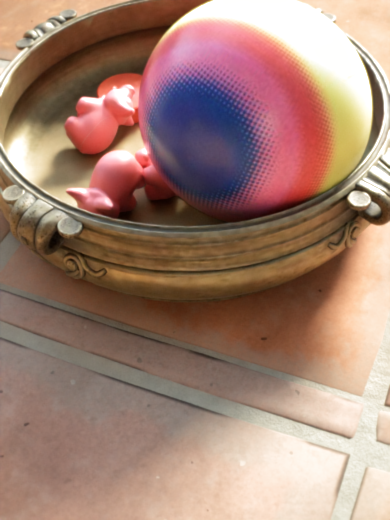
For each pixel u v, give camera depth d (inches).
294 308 28.82
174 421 25.57
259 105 24.11
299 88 24.18
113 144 34.95
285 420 25.52
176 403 26.06
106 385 26.65
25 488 23.89
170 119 25.52
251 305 28.99
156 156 27.11
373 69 31.85
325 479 23.85
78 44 36.34
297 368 26.94
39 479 24.12
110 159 30.33
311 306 28.85
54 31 34.98
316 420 25.39
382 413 25.48
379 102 31.20
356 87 25.52
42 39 34.52
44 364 27.32
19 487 23.91
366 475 23.88
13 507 23.41
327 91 24.56
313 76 24.35
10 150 34.08
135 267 26.76
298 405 25.84
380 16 43.96
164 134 25.98
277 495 23.54
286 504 23.30
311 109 24.37
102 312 28.97
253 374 26.80
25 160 34.13
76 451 24.84
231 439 25.03
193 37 25.27
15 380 26.86
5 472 24.29
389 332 27.92
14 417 25.79
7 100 32.51
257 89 24.06
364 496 23.37
